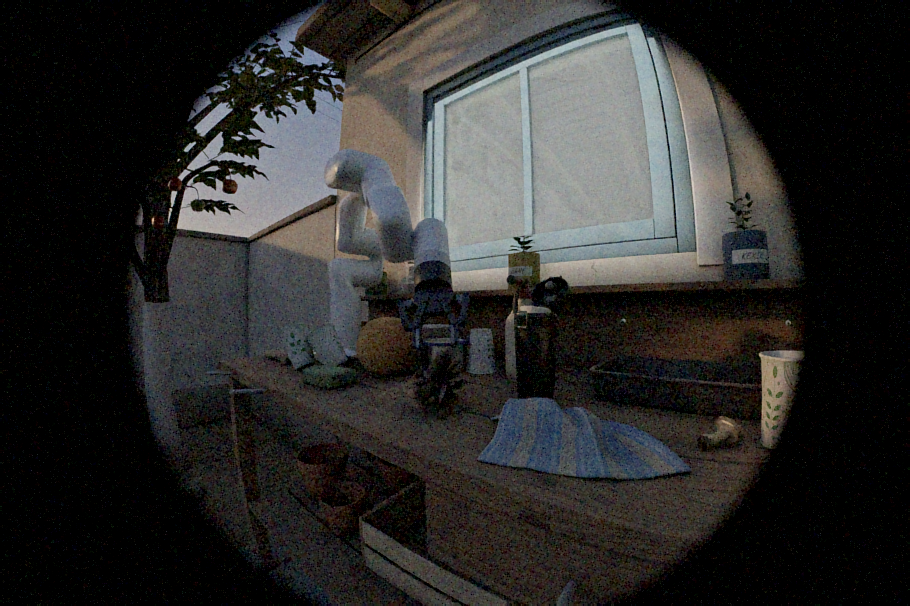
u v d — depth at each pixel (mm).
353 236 896
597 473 265
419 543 730
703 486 232
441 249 589
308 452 999
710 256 632
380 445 366
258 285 2274
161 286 1371
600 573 214
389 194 587
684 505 211
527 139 934
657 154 715
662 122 702
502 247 989
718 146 609
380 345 657
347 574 609
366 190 682
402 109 1265
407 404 498
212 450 1725
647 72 712
